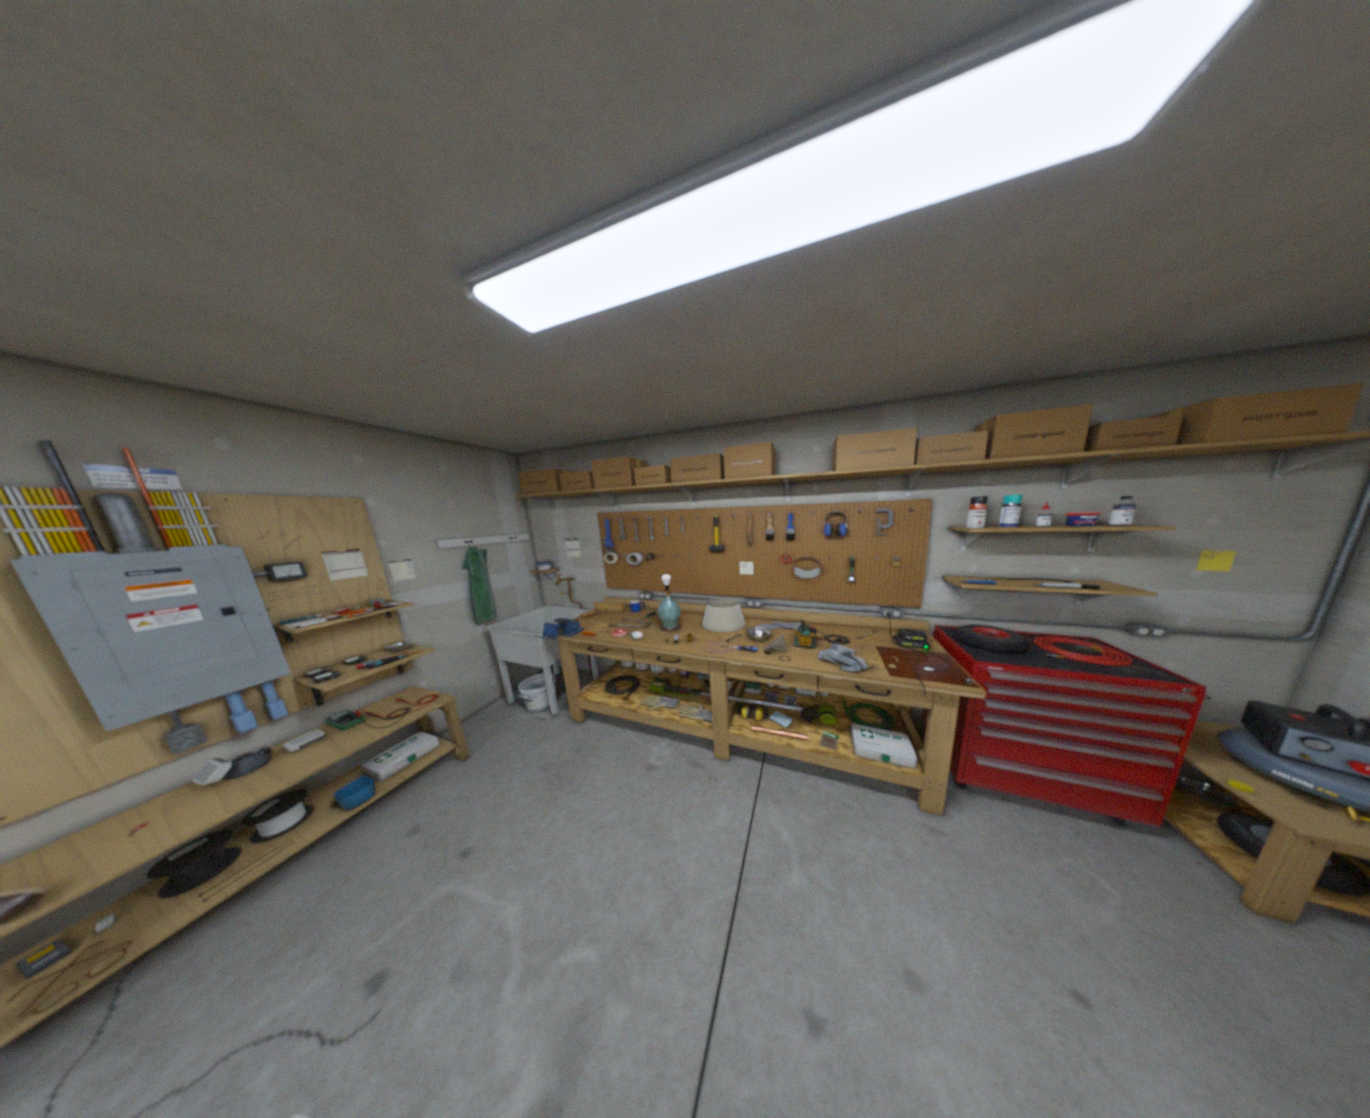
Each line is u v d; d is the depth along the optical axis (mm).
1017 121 408
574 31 348
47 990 854
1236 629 1335
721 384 1304
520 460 2507
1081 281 767
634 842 1305
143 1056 811
